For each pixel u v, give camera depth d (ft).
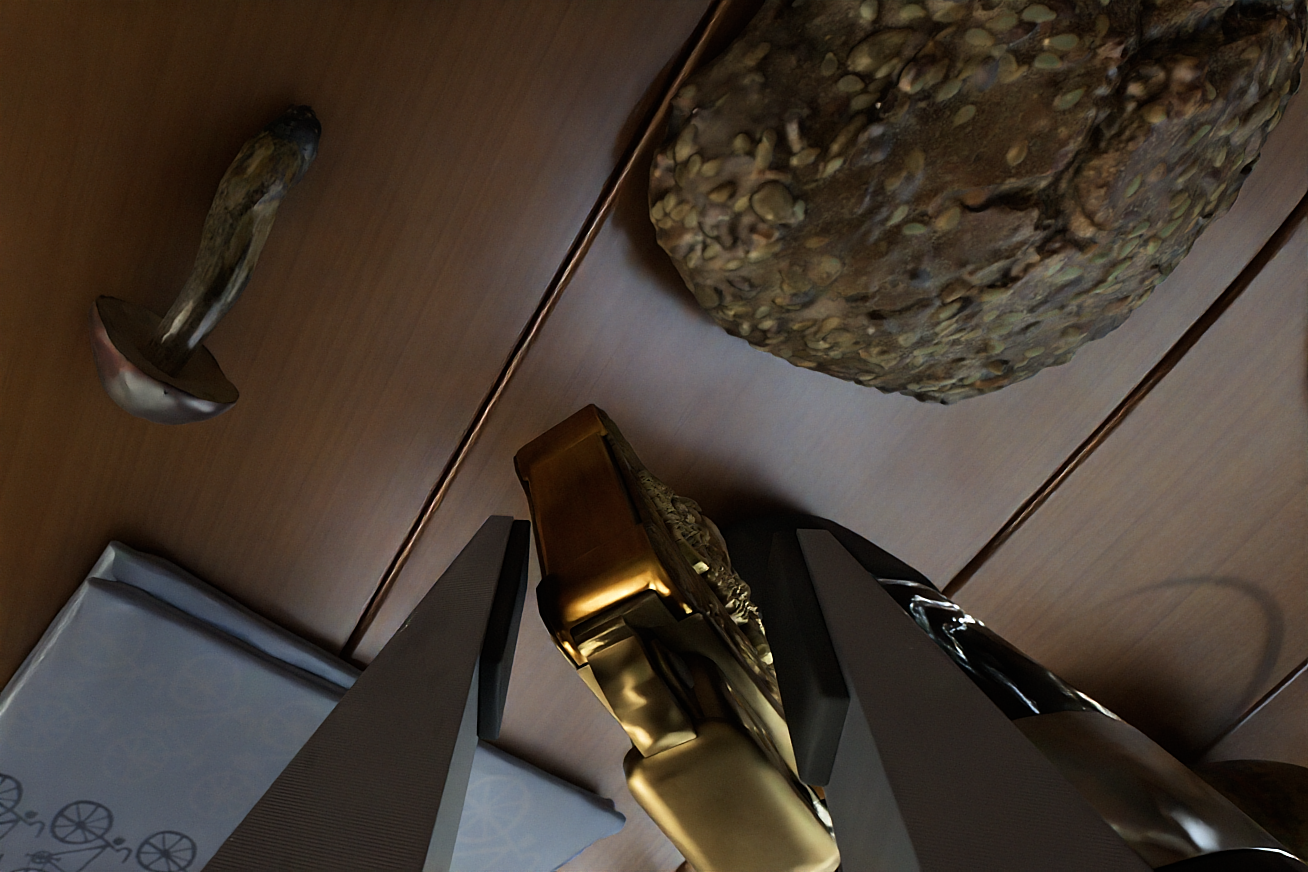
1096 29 0.505
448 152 0.633
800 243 0.596
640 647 0.275
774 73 0.576
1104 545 0.849
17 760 0.822
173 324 0.613
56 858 0.911
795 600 0.286
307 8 0.582
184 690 0.800
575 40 0.602
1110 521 0.835
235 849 0.218
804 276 0.607
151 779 0.864
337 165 0.633
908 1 0.541
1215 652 0.931
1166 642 0.919
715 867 0.284
